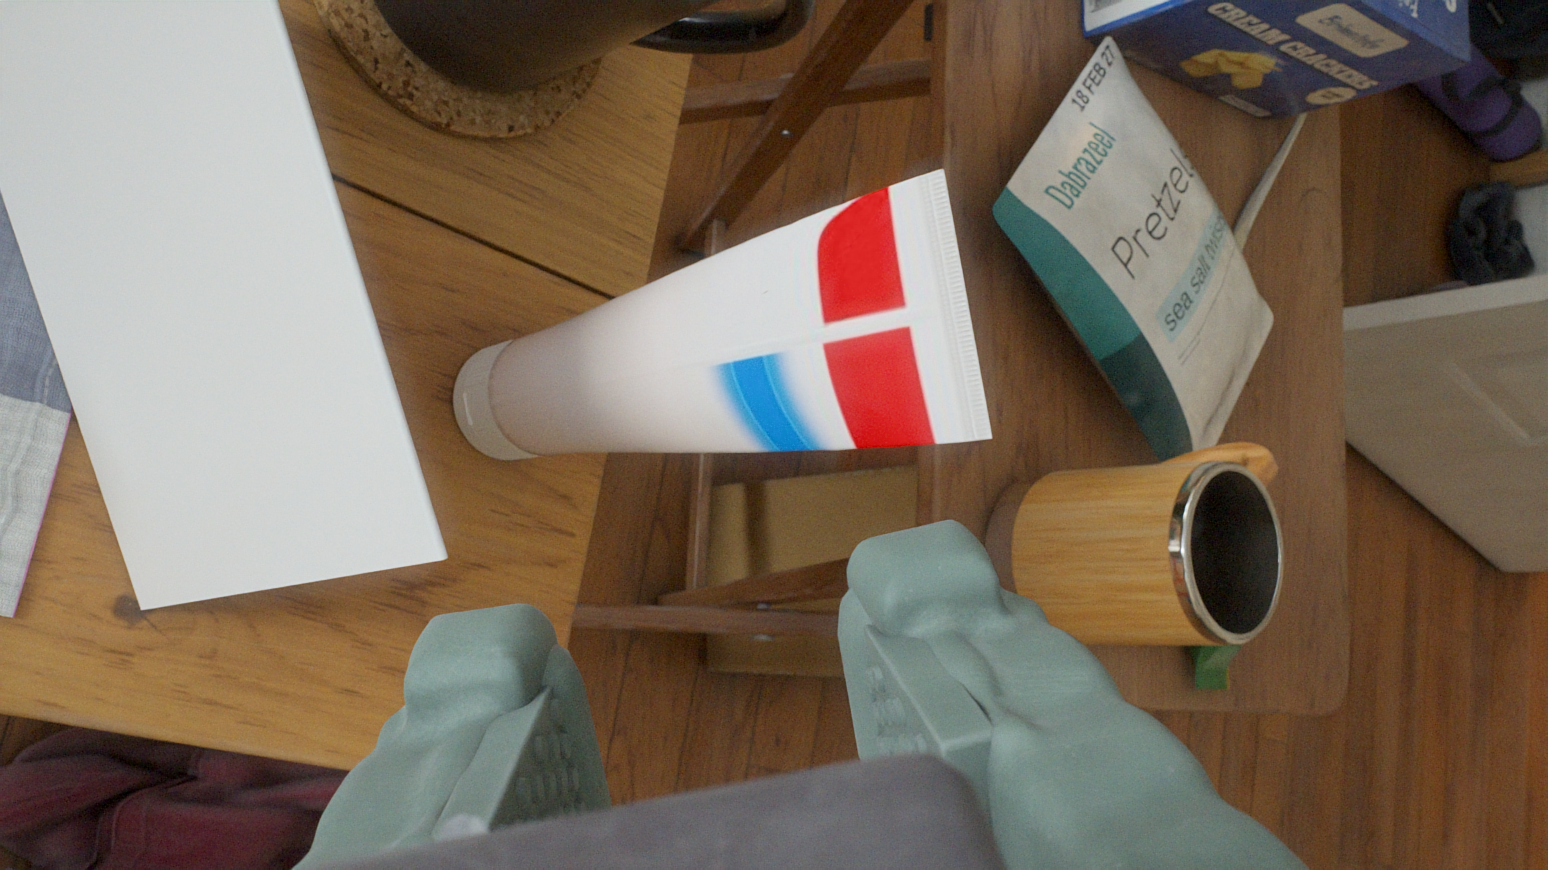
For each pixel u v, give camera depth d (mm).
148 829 966
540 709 153
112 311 327
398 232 404
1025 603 161
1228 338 754
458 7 375
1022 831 126
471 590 409
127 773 983
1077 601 633
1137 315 700
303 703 374
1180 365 722
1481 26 2512
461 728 150
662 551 1366
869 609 158
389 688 390
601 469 442
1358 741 2197
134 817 964
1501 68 2809
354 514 306
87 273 328
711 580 1394
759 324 321
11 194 334
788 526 1319
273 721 368
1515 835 2516
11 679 329
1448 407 2048
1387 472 2304
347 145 396
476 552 411
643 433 357
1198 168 827
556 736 154
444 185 415
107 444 339
